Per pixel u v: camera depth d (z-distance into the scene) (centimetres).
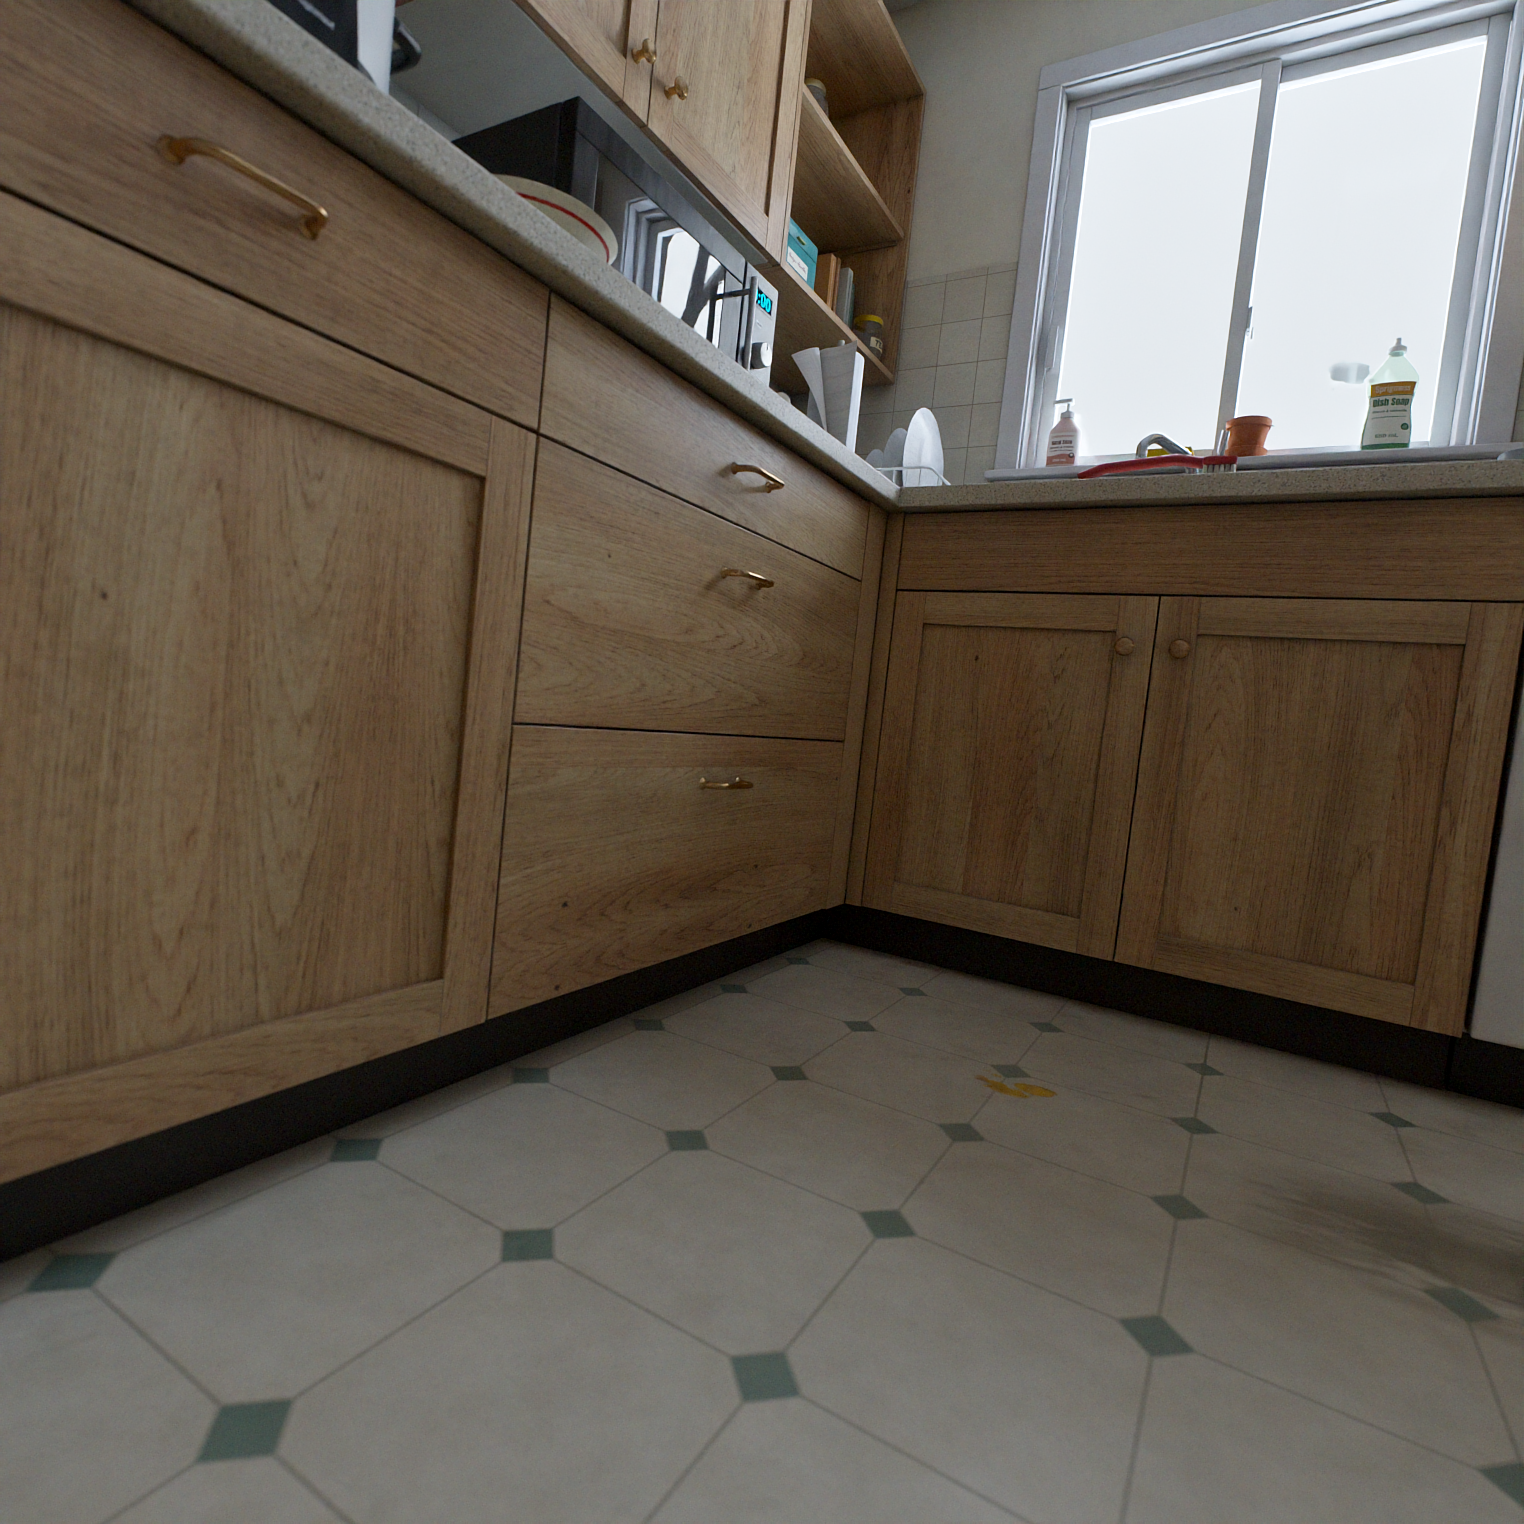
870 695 168.0
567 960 101.5
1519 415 164.8
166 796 62.7
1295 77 190.9
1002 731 155.8
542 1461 51.4
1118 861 145.1
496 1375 57.5
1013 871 154.7
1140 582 143.6
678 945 121.3
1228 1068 129.0
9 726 54.4
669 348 100.1
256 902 69.4
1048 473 205.6
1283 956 133.7
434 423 77.5
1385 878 127.3
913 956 171.1
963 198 220.4
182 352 59.6
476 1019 90.2
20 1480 47.0
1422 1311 74.8
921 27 226.3
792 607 138.3
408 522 77.3
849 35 207.6
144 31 55.6
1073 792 149.6
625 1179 82.5
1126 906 144.4
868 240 228.6
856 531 155.4
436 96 134.7
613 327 96.0
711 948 143.4
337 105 63.4
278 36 59.3
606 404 96.2
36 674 55.3
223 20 56.3
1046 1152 96.7
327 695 72.6
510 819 91.0
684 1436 54.2
